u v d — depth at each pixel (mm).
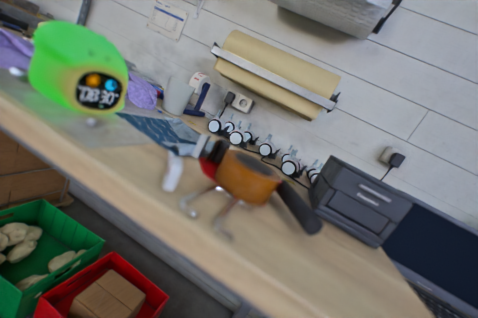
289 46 848
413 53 743
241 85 834
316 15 674
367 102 798
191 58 965
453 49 713
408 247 573
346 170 375
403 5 735
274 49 715
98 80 310
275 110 892
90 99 313
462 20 698
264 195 304
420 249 569
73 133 248
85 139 249
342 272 253
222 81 939
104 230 1147
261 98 902
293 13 831
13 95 263
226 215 235
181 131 492
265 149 694
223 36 914
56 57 268
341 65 807
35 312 691
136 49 1036
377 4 530
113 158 242
